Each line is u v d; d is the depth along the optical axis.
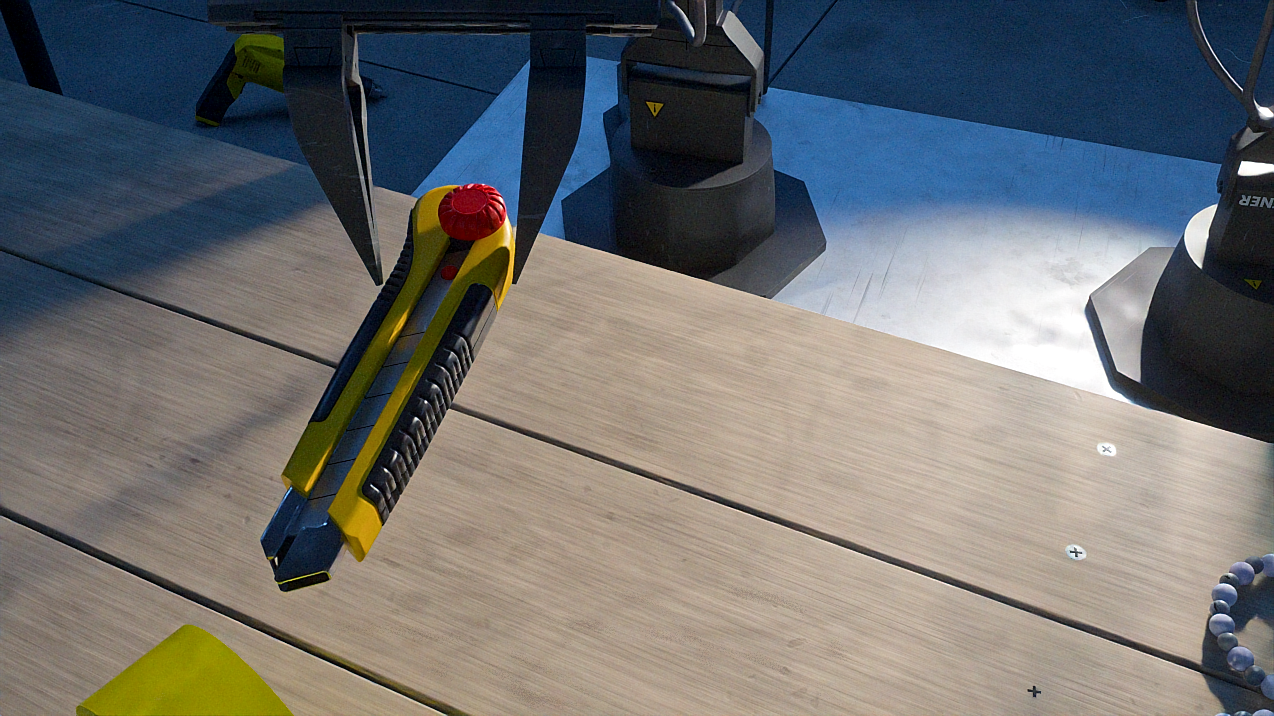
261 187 0.784
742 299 0.696
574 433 0.620
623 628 0.533
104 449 0.616
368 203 0.445
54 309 0.697
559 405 0.635
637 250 0.981
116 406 0.638
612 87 1.195
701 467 0.602
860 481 0.594
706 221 0.943
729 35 0.885
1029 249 0.999
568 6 0.427
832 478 0.595
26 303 0.701
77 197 0.778
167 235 0.747
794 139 1.123
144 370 0.658
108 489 0.596
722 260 0.970
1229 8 2.781
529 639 0.530
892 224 1.026
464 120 2.474
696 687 0.511
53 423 0.630
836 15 2.781
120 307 0.697
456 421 0.627
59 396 0.644
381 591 0.549
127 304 0.699
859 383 0.644
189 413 0.634
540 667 0.519
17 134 0.834
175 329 0.683
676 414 0.629
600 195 1.047
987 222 1.026
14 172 0.800
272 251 0.734
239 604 0.545
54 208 0.770
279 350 0.669
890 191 1.061
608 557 0.562
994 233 1.015
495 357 0.663
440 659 0.523
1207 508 0.579
